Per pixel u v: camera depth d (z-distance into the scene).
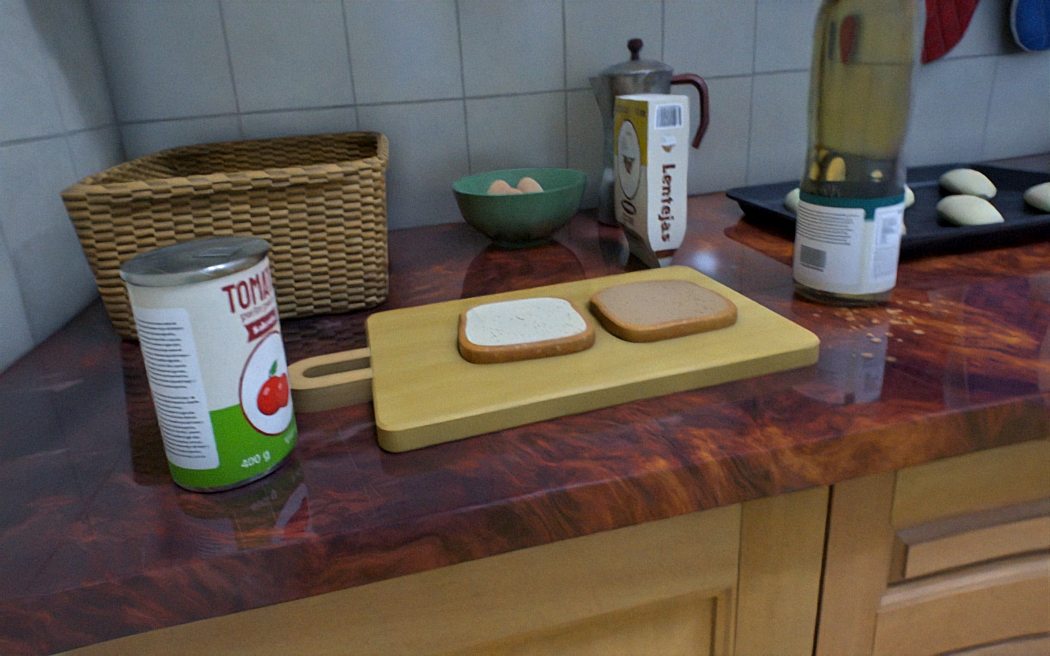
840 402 0.400
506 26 0.870
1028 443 0.432
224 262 0.329
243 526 0.326
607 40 0.904
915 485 0.420
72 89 0.693
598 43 0.903
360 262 0.588
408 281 0.686
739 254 0.699
